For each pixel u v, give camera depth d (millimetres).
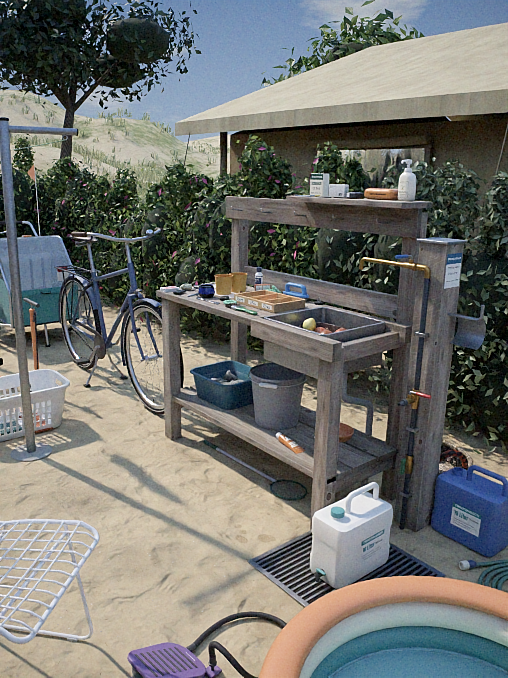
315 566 2181
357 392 4141
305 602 2057
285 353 2497
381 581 1815
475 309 3111
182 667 1684
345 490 2838
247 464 3034
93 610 2005
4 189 2766
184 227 4977
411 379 2383
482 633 1743
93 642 1862
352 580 2140
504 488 2285
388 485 2741
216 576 2200
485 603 1734
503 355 3056
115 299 6429
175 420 3328
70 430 3448
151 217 5512
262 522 2559
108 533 2450
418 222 2366
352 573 2129
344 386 2600
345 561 2089
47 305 4992
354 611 1719
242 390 3085
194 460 3108
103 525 2510
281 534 2474
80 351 4978
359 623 1741
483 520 2300
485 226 3101
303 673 1548
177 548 2361
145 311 3699
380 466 2639
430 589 1787
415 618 1786
